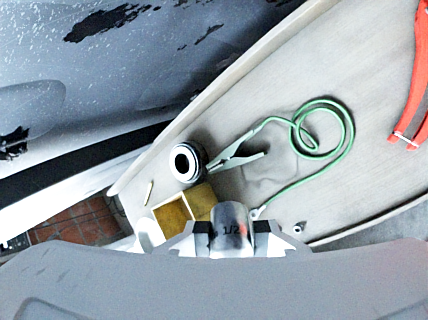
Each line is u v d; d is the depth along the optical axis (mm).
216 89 320
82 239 2047
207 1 201
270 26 350
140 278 67
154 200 504
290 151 296
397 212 206
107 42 172
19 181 207
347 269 63
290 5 310
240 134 340
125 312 52
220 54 361
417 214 741
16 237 1480
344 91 237
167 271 71
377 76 207
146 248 515
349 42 219
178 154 390
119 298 57
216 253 105
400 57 183
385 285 50
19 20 87
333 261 69
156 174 483
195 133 395
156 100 370
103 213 2436
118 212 2261
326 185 270
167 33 218
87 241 2069
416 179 194
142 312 53
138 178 532
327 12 225
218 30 270
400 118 193
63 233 1949
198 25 238
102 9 133
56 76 162
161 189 481
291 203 305
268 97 302
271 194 323
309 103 264
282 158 304
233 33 303
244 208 127
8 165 208
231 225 113
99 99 251
